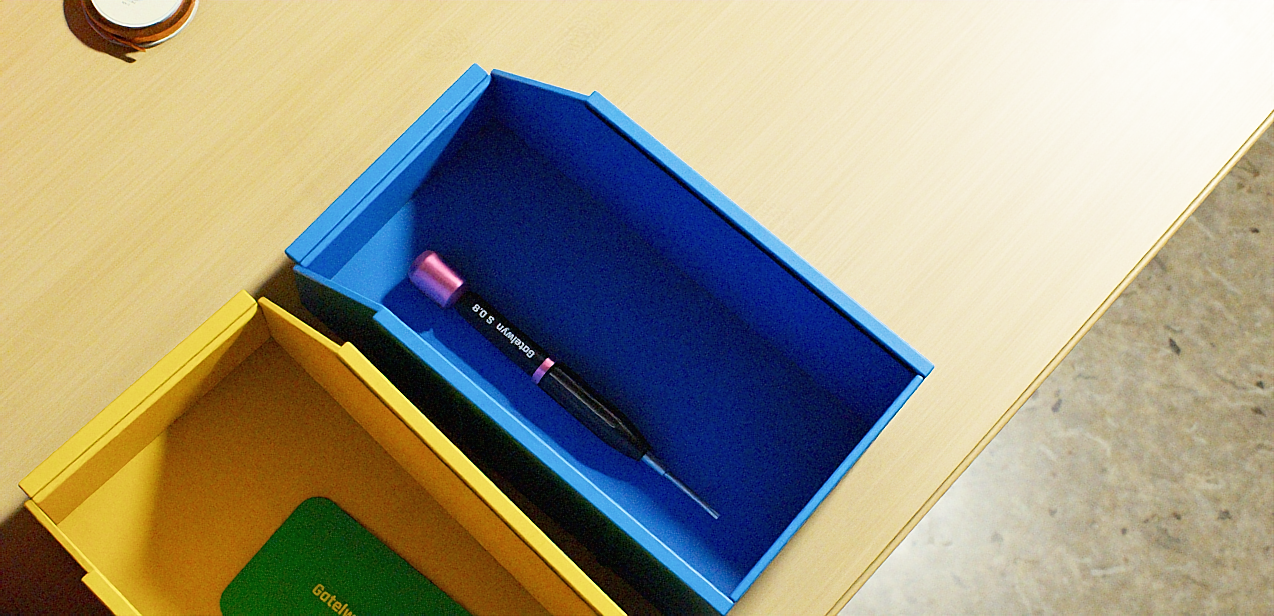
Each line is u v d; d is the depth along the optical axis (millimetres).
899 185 730
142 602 652
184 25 722
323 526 665
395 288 695
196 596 654
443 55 730
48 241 693
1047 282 723
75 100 711
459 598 662
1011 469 1497
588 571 673
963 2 757
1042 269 725
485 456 674
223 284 694
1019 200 733
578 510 637
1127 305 1549
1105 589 1474
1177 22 763
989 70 749
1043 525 1485
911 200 729
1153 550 1487
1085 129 745
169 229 699
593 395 677
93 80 714
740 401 694
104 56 717
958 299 718
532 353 679
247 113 715
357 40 729
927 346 711
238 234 700
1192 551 1489
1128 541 1487
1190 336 1545
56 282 688
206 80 718
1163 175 742
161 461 668
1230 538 1496
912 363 628
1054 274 725
